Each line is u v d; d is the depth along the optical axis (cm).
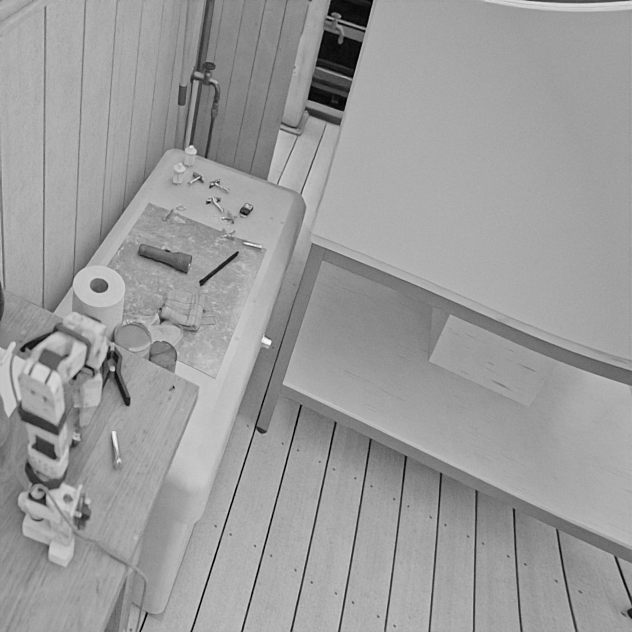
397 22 135.9
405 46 137.4
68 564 85.9
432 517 200.0
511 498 180.0
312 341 216.3
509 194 140.4
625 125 125.5
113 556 87.0
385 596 181.5
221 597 179.4
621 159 128.1
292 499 202.4
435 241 155.1
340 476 209.2
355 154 155.3
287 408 227.7
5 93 126.8
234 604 178.3
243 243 188.9
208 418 144.5
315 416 225.9
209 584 181.8
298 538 193.2
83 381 88.2
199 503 136.4
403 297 235.0
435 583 184.5
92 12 153.6
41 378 72.3
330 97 456.1
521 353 194.0
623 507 177.8
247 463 210.7
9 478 94.4
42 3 130.2
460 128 139.4
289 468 210.3
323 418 225.5
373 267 168.9
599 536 172.5
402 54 138.6
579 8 121.3
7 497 92.2
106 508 91.9
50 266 174.8
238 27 269.0
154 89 217.1
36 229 159.1
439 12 130.5
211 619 175.1
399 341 218.8
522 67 127.6
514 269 147.7
